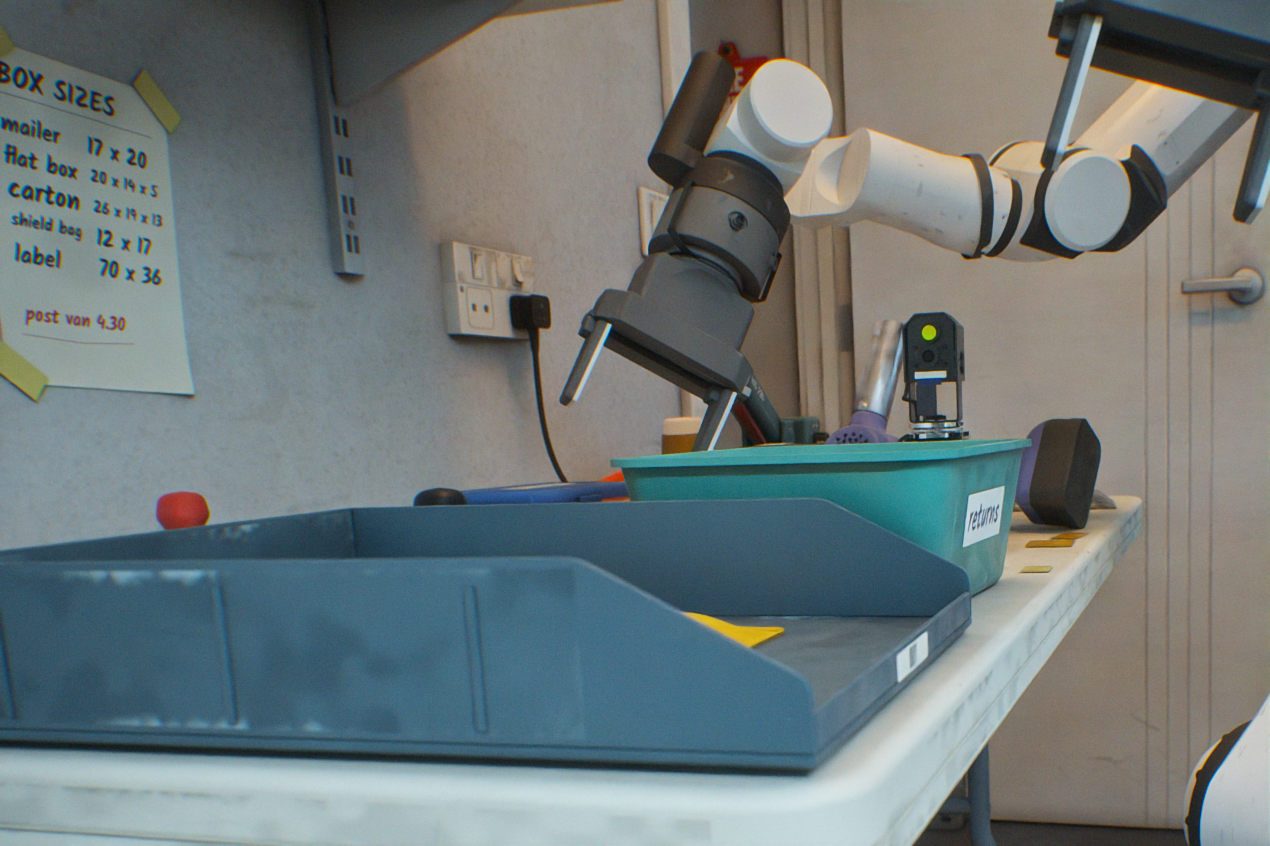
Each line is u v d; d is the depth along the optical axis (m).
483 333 1.287
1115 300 2.416
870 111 2.480
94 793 0.421
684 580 0.631
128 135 0.891
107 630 0.419
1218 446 2.409
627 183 1.623
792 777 0.371
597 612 0.372
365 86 1.068
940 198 1.013
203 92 0.957
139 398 0.904
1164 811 2.555
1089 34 0.554
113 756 0.427
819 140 0.931
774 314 2.734
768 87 0.915
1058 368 2.466
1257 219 2.324
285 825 0.402
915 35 2.433
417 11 1.044
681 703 0.370
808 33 2.519
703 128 0.941
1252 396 2.378
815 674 0.478
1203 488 2.430
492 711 0.387
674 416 1.766
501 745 0.389
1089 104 2.369
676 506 0.626
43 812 0.429
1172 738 2.526
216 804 0.408
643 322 0.890
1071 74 0.555
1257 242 2.331
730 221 0.912
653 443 1.703
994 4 2.385
